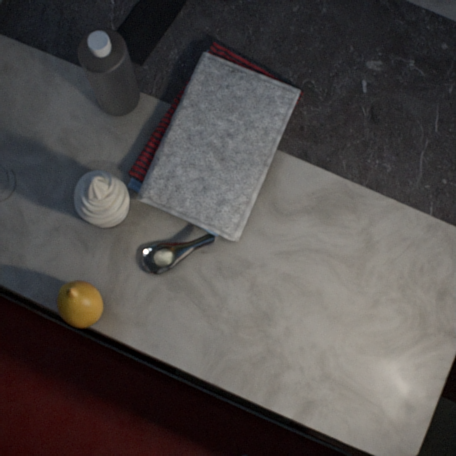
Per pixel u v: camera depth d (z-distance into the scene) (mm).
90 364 1215
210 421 1195
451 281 963
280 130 990
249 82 1007
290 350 936
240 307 950
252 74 1010
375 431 912
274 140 986
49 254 963
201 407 1200
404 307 953
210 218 958
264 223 979
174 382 1214
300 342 939
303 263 966
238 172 974
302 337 941
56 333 1228
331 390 924
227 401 1213
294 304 952
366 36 1052
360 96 1027
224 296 953
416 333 945
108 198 883
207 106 997
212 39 1046
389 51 1046
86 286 890
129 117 1014
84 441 1183
